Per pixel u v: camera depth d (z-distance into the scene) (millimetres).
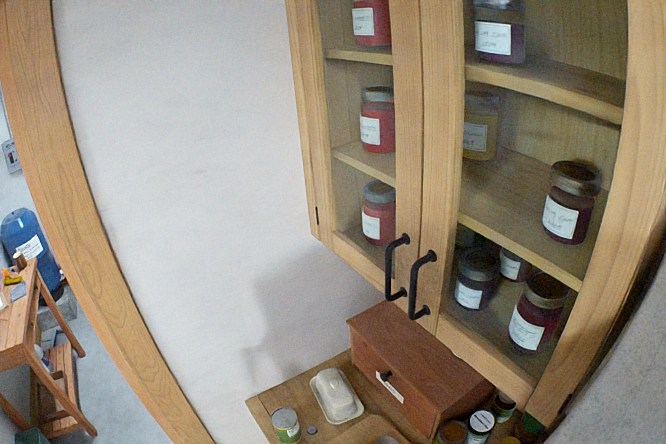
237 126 729
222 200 778
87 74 529
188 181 721
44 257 2437
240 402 1056
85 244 631
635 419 164
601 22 433
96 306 687
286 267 939
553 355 393
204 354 912
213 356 930
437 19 387
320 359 1161
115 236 678
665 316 229
